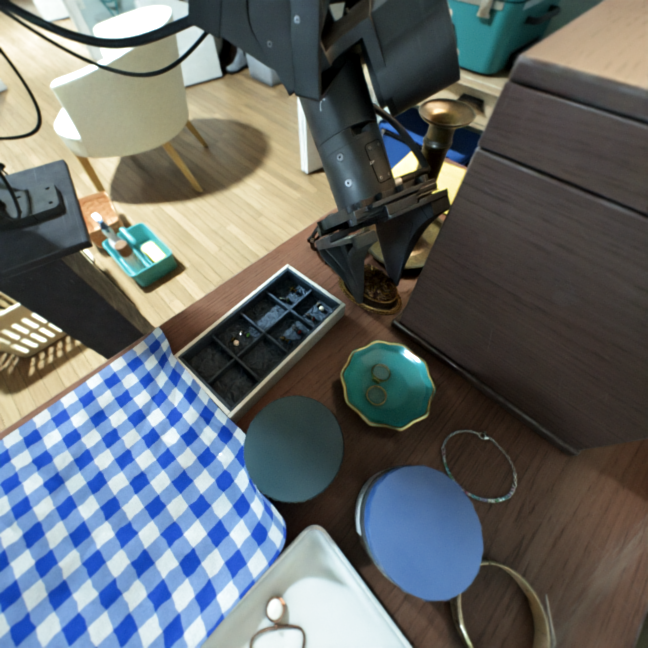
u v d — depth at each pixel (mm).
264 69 2508
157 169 1969
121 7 2813
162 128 1521
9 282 449
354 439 275
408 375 298
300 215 1719
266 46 193
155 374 304
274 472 219
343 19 215
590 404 217
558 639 206
